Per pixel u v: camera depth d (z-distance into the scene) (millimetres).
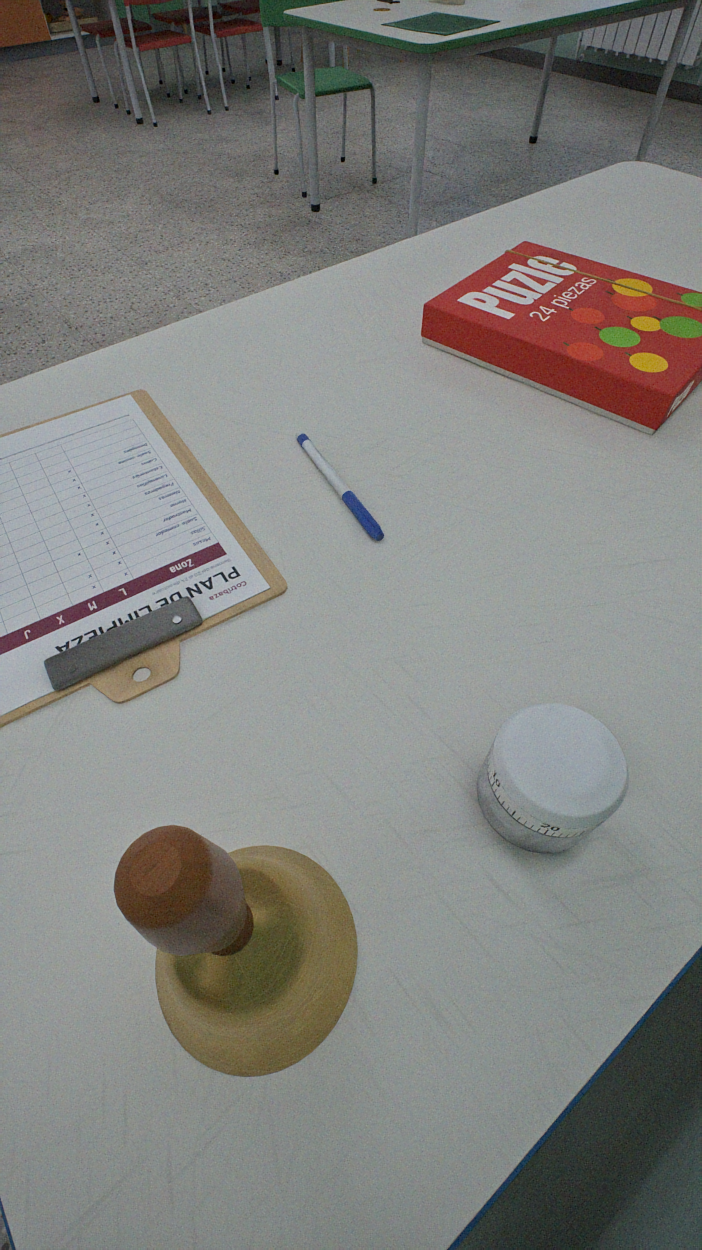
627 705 349
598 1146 330
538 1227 308
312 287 678
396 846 303
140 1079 249
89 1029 259
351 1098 243
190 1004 214
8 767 334
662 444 494
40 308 2135
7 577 415
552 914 283
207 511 451
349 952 267
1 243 2491
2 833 312
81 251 2424
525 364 536
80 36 3547
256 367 579
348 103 3657
